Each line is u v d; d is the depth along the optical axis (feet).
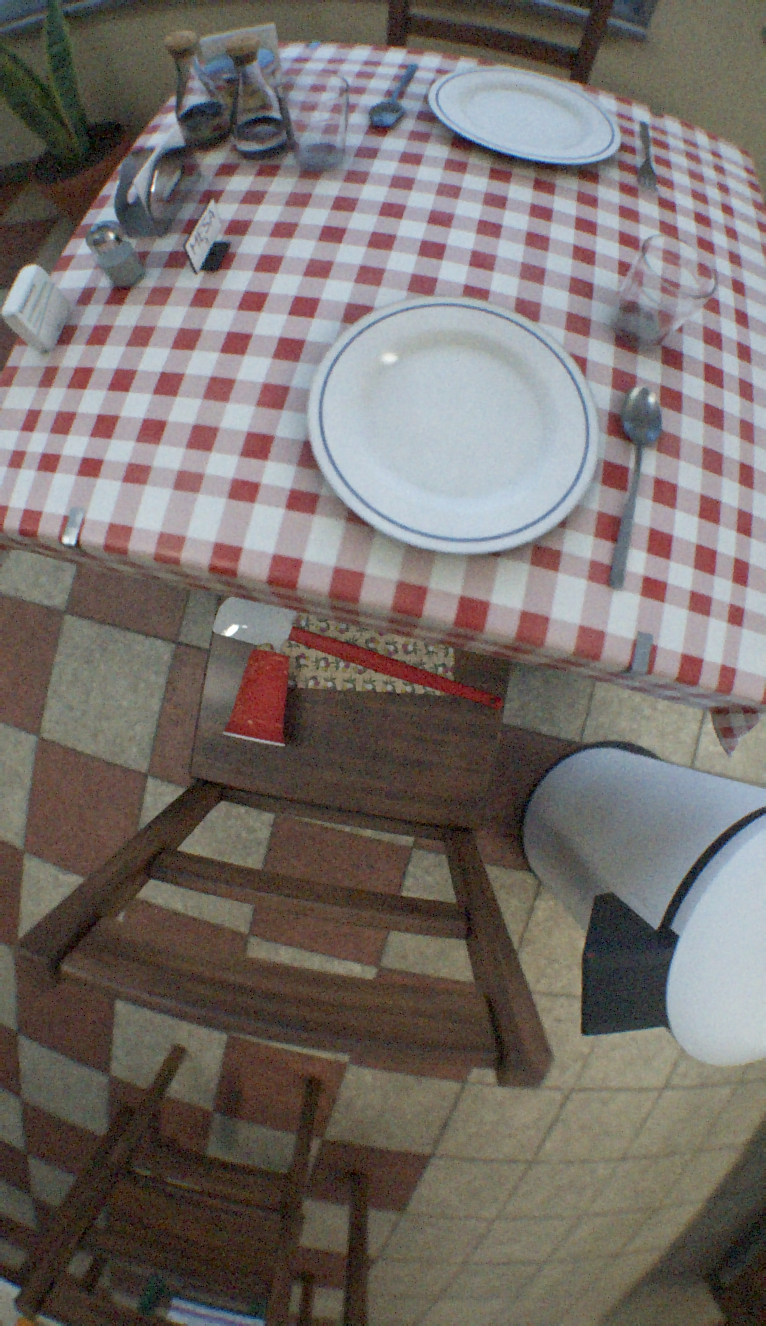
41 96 2.493
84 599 3.931
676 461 1.461
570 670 1.724
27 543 1.579
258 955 3.838
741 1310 2.583
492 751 2.417
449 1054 1.034
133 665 3.913
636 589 1.448
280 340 1.476
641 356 1.474
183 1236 2.299
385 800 2.411
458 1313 3.627
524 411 1.440
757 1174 3.688
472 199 1.497
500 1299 3.637
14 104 2.222
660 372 1.472
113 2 1.834
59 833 3.869
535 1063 0.995
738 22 1.360
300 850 3.865
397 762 2.416
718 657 1.441
